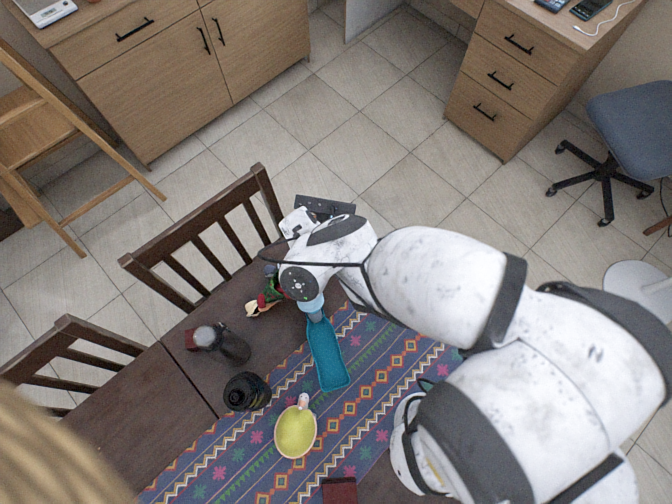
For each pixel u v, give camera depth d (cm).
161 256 94.8
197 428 90.8
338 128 216.0
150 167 207.2
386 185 202.0
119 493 11.1
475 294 30.3
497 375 28.5
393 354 96.6
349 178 203.8
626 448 155.7
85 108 190.5
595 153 208.4
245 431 90.3
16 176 170.4
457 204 197.5
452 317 30.9
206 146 212.1
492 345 30.7
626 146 153.5
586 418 26.1
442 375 94.5
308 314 93.6
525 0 145.6
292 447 82.1
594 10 141.6
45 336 82.6
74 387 99.6
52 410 99.3
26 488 9.8
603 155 207.8
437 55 235.9
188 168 206.8
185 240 96.7
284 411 88.7
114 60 151.2
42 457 10.7
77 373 167.9
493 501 25.6
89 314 177.5
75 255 188.5
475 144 211.2
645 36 170.7
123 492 11.2
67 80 176.1
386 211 196.3
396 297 36.7
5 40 151.0
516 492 25.5
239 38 184.7
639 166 150.1
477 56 172.0
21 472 10.0
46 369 168.6
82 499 10.4
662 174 150.2
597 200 197.7
